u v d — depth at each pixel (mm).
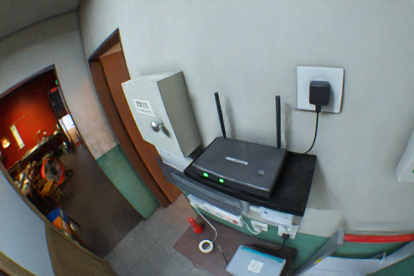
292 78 288
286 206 236
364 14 178
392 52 179
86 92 1013
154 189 1671
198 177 323
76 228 1014
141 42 446
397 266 310
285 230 528
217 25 306
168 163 624
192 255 661
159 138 467
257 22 269
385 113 224
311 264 468
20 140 1437
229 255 667
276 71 297
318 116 271
